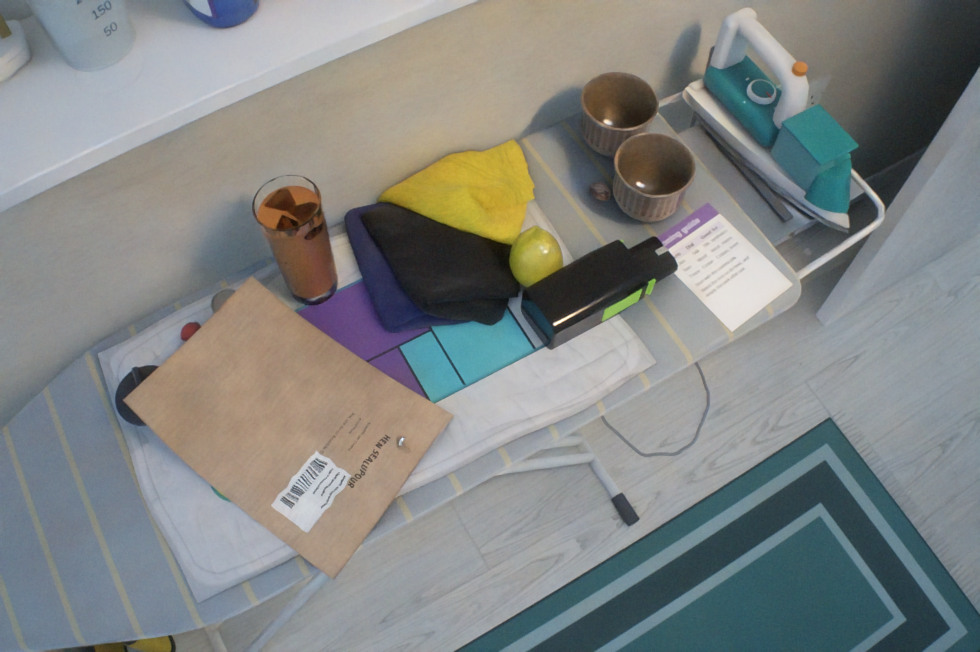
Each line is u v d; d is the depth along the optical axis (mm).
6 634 850
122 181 861
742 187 1114
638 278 966
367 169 1058
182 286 1051
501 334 998
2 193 578
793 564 1738
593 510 1802
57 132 600
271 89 870
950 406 1893
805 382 1925
